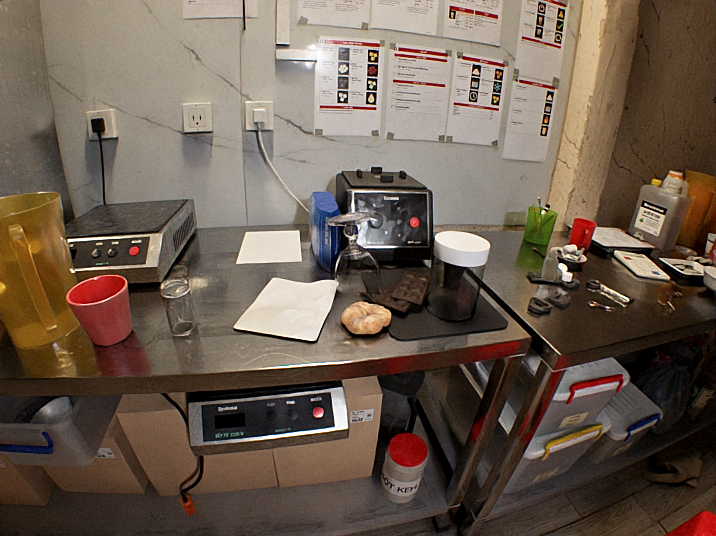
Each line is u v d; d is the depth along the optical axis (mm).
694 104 1282
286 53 914
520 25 1002
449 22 965
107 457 774
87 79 824
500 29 999
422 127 1112
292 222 1174
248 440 648
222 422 652
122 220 819
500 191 1284
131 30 797
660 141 1338
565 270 855
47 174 747
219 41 871
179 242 873
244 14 840
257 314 643
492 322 668
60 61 779
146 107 906
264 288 746
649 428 1062
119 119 900
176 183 1029
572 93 1137
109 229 756
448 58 1020
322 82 986
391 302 686
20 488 714
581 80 1083
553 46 1054
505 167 1241
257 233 1062
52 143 760
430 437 1340
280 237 1038
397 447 881
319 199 894
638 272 919
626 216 1494
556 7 988
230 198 1091
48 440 571
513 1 962
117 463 791
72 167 923
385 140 1110
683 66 1179
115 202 1006
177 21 818
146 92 886
